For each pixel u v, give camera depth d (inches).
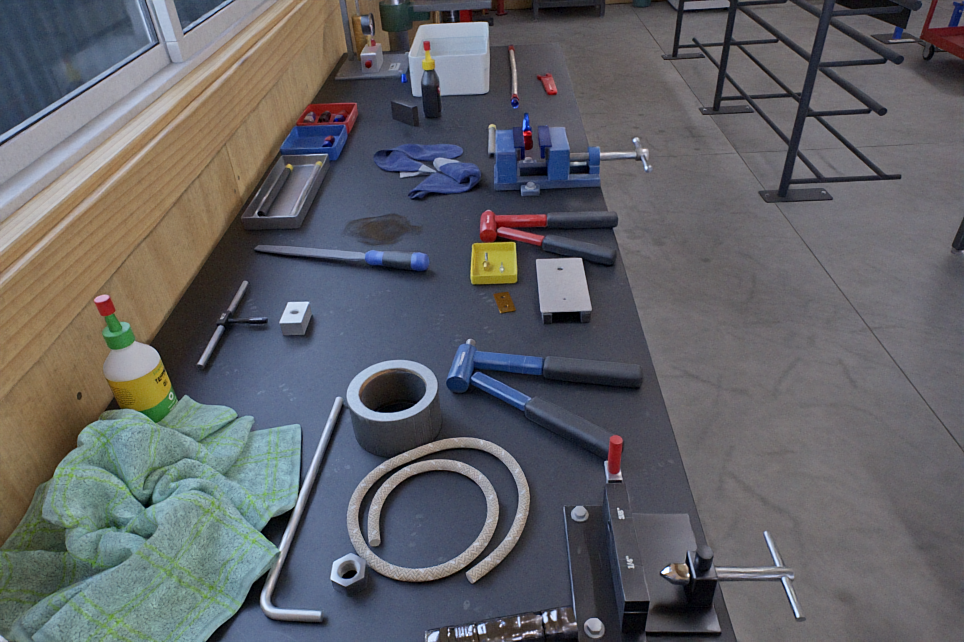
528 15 254.74
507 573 24.79
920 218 116.87
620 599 22.50
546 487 27.89
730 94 172.67
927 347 89.62
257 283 41.89
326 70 78.33
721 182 132.35
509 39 228.28
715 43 198.81
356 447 30.24
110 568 24.93
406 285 40.87
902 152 138.73
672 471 28.26
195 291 41.48
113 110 39.92
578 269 40.04
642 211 124.39
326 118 63.14
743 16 235.10
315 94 73.40
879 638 59.14
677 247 113.38
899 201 122.16
